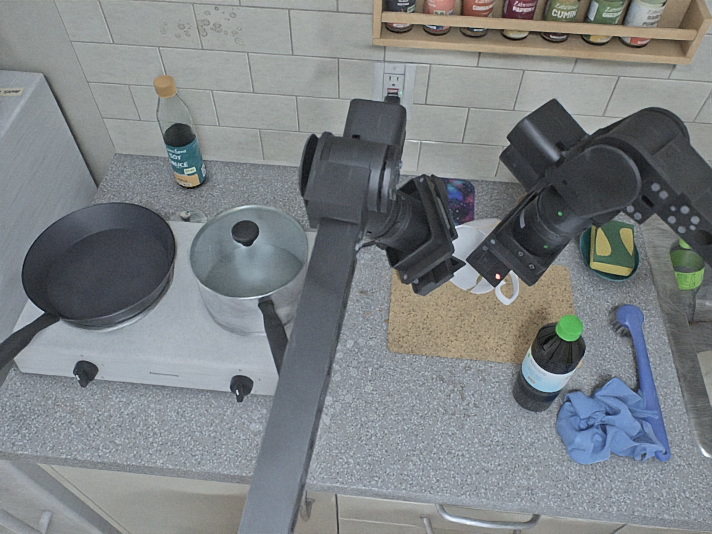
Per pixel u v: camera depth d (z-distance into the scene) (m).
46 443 0.857
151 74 1.057
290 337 0.440
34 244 0.907
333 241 0.470
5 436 0.863
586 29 0.842
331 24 0.948
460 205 1.132
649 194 0.487
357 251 0.488
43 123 1.040
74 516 1.273
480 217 1.118
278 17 0.947
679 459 0.850
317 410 0.423
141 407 0.891
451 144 1.118
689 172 0.477
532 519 0.905
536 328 0.973
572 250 1.073
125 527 1.352
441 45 0.883
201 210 1.123
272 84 1.050
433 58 0.978
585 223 0.575
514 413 0.889
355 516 1.092
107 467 0.862
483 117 1.063
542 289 1.019
